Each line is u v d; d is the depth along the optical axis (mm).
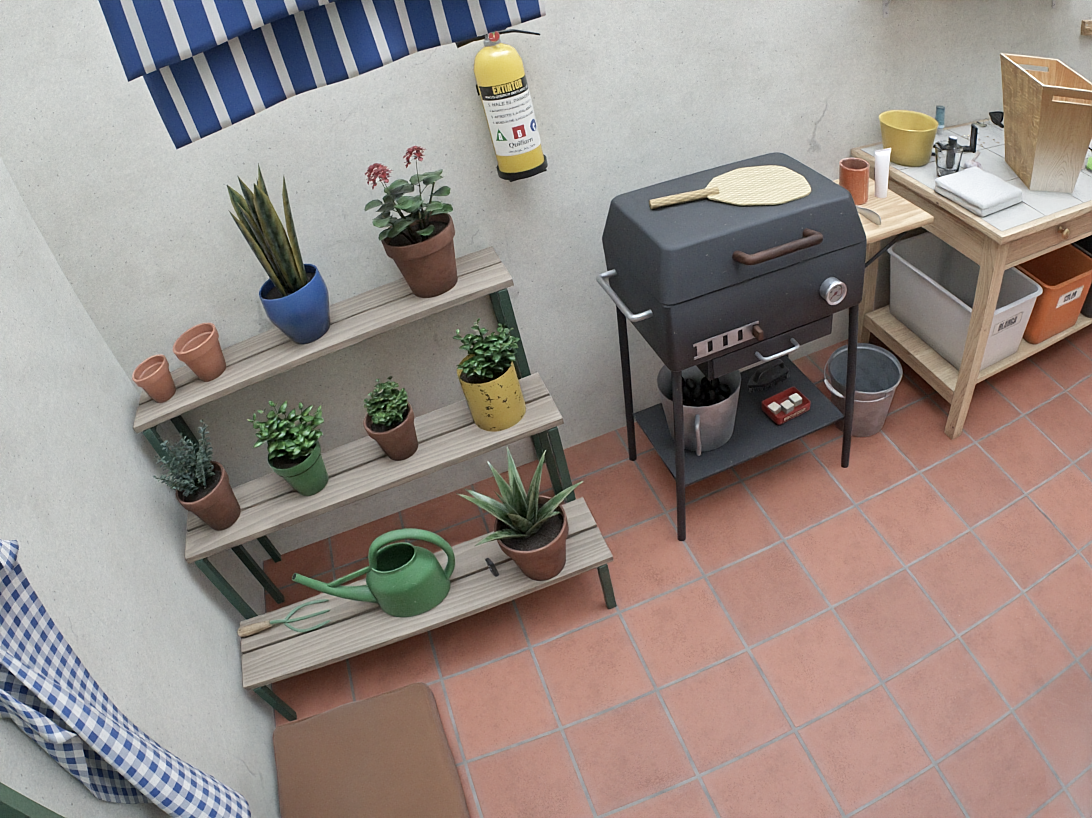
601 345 2038
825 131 1790
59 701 773
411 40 573
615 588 1836
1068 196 1476
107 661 1079
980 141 1776
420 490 2173
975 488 1781
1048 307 1783
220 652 1578
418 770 1457
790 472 1991
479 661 1753
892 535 1749
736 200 1417
